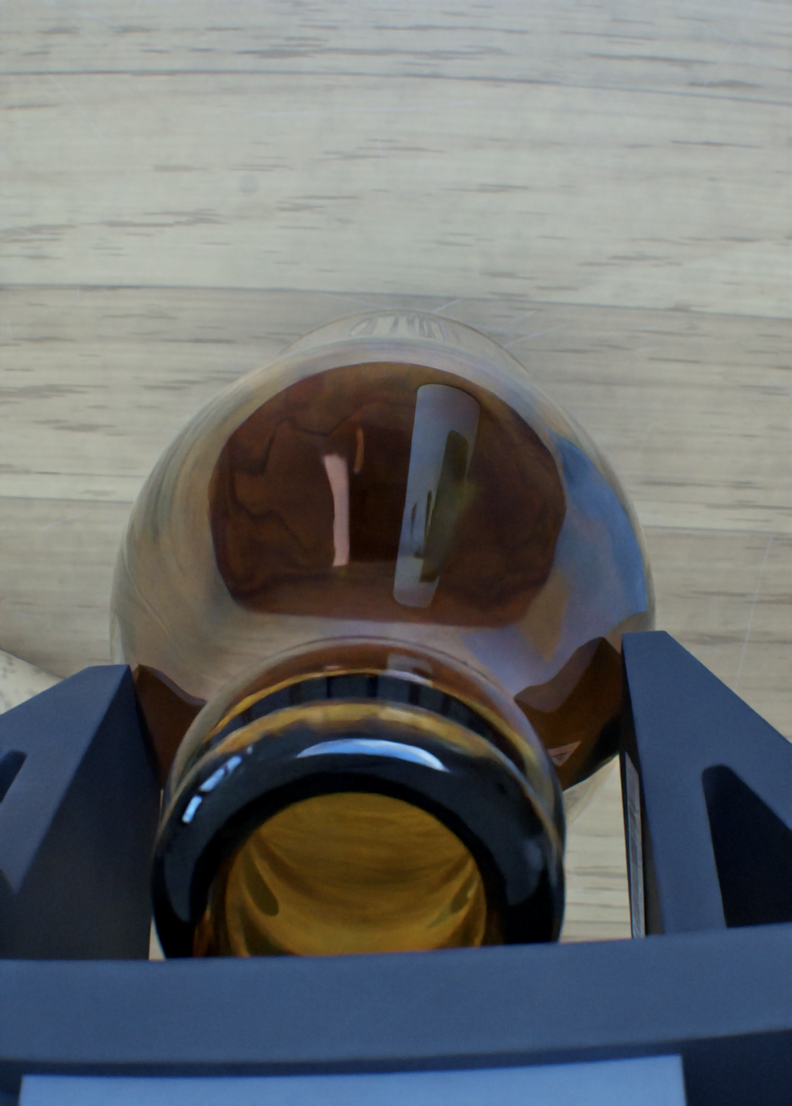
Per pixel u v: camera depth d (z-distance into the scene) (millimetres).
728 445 283
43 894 106
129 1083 85
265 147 273
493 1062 83
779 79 269
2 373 282
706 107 270
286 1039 83
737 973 84
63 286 278
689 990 83
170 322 280
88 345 281
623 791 144
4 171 274
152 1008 85
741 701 130
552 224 275
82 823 119
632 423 283
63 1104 84
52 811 111
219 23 268
